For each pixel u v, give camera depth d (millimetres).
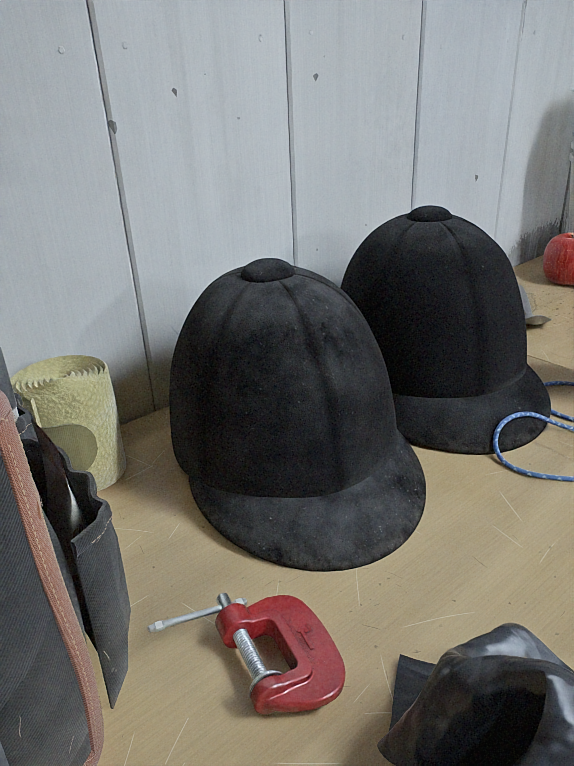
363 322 514
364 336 501
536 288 942
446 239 600
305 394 459
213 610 409
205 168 616
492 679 291
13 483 254
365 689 370
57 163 527
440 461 566
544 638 397
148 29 539
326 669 372
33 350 566
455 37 778
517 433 583
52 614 287
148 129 567
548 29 892
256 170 655
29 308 551
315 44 651
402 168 796
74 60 510
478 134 869
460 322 578
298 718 357
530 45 878
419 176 820
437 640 398
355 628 409
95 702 325
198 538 490
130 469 576
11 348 553
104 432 531
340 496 478
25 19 479
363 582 443
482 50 817
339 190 739
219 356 479
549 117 965
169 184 597
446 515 501
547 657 359
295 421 460
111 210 569
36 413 498
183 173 603
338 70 681
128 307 612
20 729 281
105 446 535
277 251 709
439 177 846
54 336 574
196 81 581
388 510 480
